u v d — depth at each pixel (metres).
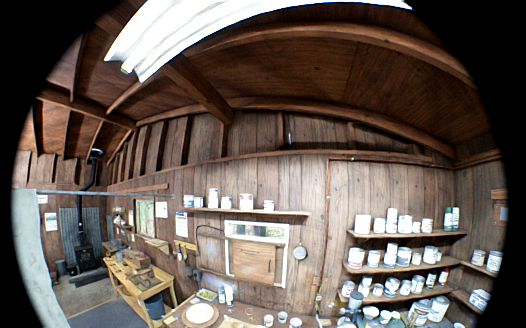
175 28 0.172
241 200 1.039
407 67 0.294
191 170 1.369
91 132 1.490
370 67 0.427
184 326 0.779
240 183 1.176
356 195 0.877
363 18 0.196
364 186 0.854
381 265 0.727
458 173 0.477
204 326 0.792
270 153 1.086
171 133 1.648
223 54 0.612
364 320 0.712
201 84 0.719
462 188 0.450
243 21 0.361
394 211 0.691
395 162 0.755
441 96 0.282
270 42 0.486
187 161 1.514
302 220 1.013
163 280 1.384
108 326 0.889
